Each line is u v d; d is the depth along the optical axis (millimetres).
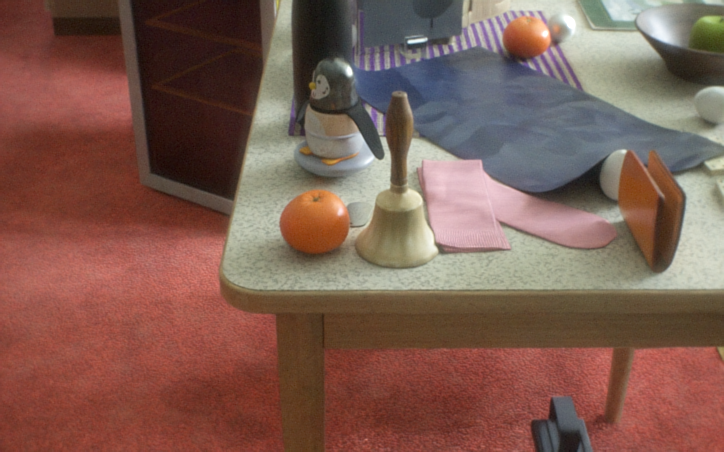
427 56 1403
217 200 2488
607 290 898
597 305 902
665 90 1309
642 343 1009
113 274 2273
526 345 1009
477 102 1258
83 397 1897
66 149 2842
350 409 1874
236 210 1019
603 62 1397
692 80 1329
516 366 1990
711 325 999
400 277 912
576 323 996
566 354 2025
